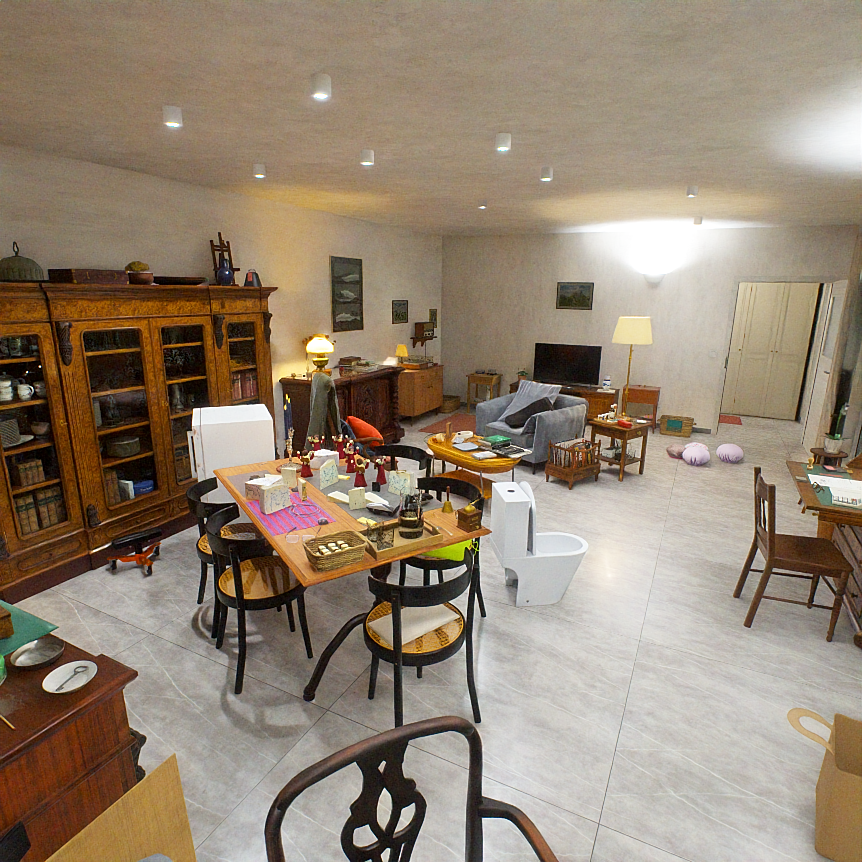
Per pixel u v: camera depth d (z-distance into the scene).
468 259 8.390
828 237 6.334
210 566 3.660
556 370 7.933
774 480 5.552
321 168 3.843
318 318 6.071
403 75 2.170
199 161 3.653
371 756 1.054
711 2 1.579
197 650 2.815
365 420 6.103
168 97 2.433
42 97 2.425
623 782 2.076
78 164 3.612
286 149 3.332
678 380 7.433
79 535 3.496
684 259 7.067
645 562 3.812
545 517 4.566
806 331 7.959
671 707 2.462
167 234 4.275
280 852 0.990
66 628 2.974
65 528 3.409
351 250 6.453
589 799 2.004
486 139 3.068
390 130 2.919
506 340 8.412
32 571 3.261
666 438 7.146
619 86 2.248
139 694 2.497
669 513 4.678
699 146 3.124
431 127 2.857
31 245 3.425
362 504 2.754
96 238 3.785
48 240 3.510
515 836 1.862
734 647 2.890
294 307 5.699
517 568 3.161
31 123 2.808
